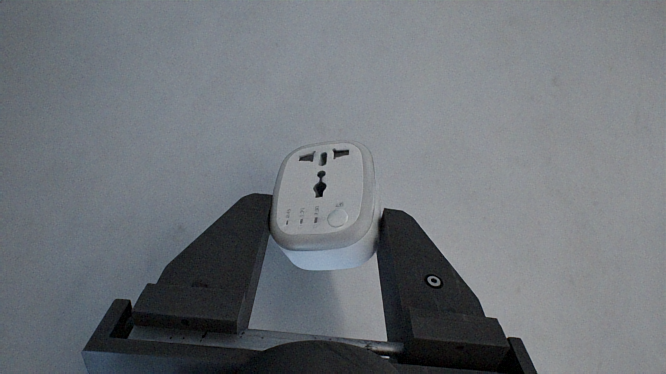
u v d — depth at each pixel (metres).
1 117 0.297
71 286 0.256
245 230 0.172
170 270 0.147
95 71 0.320
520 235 0.297
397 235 0.184
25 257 0.261
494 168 0.317
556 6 0.395
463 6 0.384
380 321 0.264
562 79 0.359
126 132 0.301
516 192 0.311
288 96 0.327
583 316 0.277
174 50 0.335
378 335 0.261
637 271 0.294
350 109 0.327
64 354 0.241
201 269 0.150
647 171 0.329
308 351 0.109
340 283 0.272
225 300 0.131
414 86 0.342
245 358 0.120
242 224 0.175
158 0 0.354
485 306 0.274
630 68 0.371
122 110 0.308
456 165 0.315
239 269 0.152
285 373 0.105
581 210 0.309
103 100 0.310
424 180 0.308
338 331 0.259
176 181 0.290
